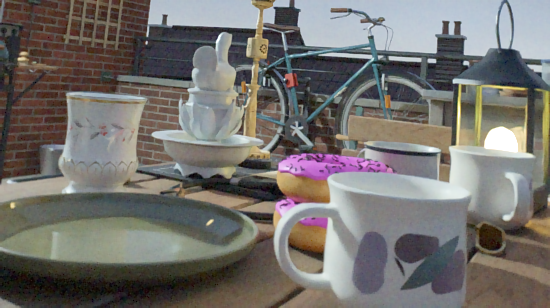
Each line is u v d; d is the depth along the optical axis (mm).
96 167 585
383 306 336
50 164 4291
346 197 359
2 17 4210
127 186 689
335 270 359
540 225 665
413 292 335
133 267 352
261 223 568
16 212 479
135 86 5146
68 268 346
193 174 784
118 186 611
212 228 504
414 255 338
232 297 373
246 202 658
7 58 3515
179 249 443
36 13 4489
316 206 368
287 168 499
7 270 364
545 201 768
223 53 825
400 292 335
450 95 1827
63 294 355
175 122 4899
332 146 4251
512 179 599
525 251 546
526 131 720
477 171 632
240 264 439
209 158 746
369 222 348
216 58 772
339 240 360
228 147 750
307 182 480
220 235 488
